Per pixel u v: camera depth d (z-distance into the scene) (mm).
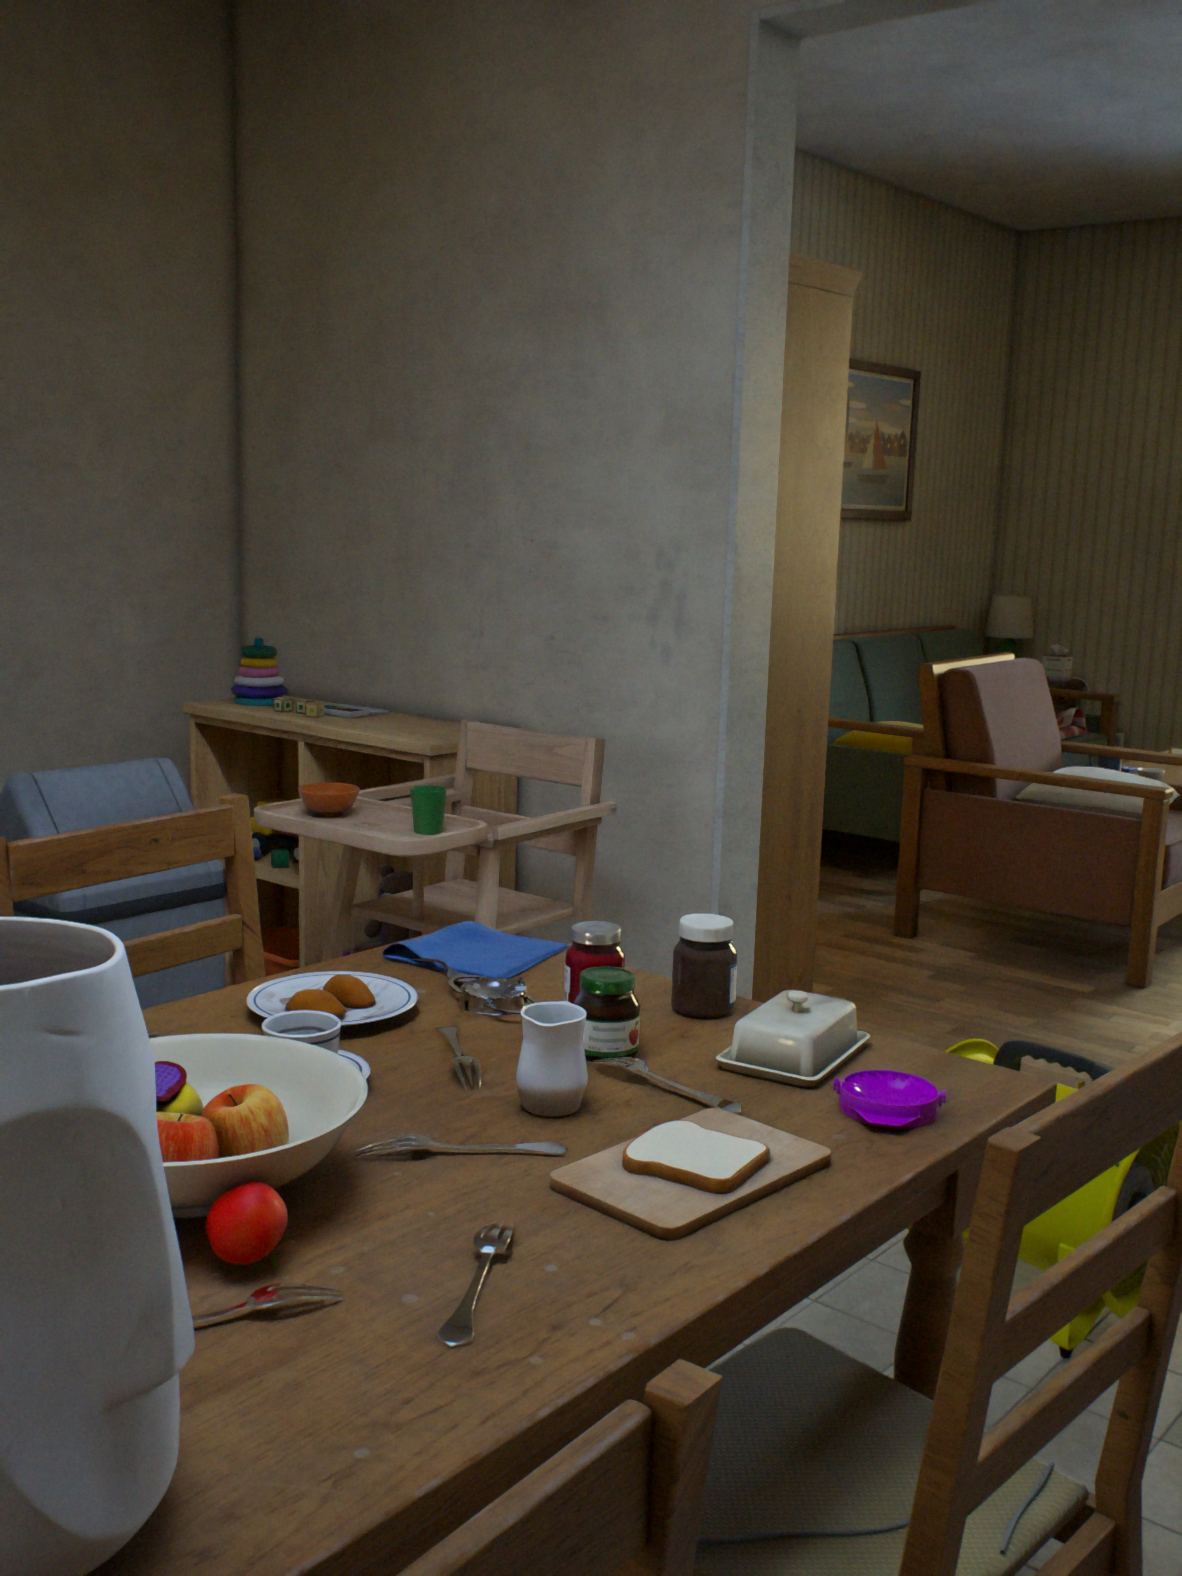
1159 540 7255
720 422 3159
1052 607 7628
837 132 5674
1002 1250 1062
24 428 3675
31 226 3619
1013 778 4753
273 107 3903
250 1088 1353
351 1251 1246
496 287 3501
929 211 6814
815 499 3434
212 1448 983
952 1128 1536
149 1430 860
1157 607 7299
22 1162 792
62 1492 808
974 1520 1404
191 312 3985
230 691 4247
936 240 6897
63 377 3734
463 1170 1404
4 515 3667
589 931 1822
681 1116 1545
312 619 4046
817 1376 1631
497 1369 1082
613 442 3341
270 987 1855
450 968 1977
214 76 3941
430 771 3397
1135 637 7383
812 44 4623
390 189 3676
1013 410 7633
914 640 6816
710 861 3311
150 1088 848
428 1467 970
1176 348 7100
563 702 3523
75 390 3764
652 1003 1897
